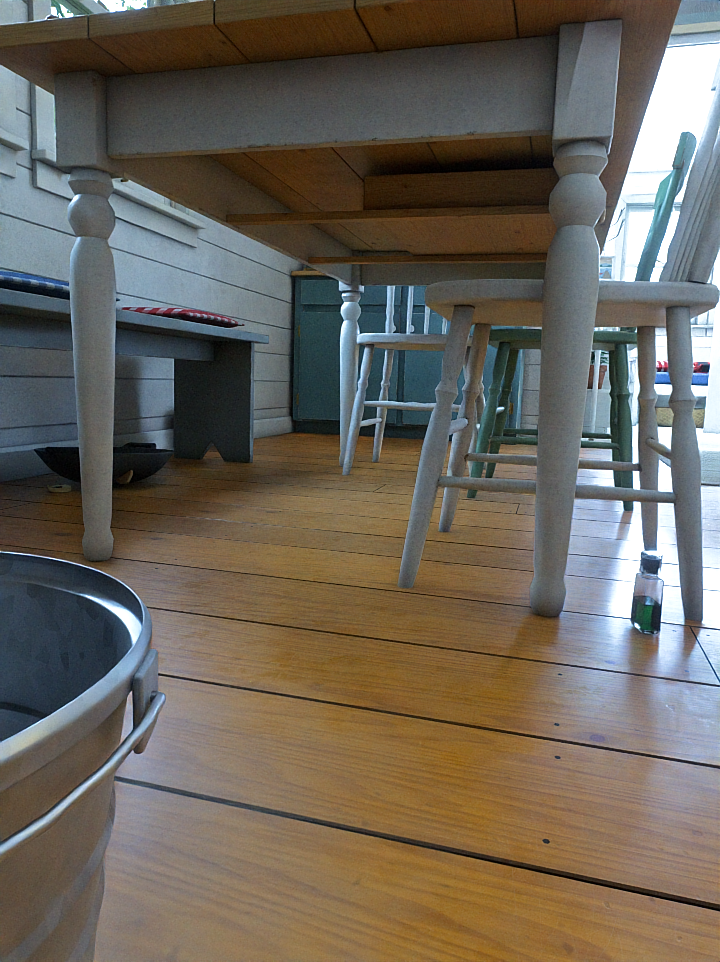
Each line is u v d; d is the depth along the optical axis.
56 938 0.198
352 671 0.730
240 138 0.966
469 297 0.967
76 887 0.206
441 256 1.816
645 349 1.239
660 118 4.922
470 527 1.482
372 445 3.261
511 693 0.692
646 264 1.700
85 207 1.020
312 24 0.840
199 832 0.466
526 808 0.504
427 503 1.018
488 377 3.481
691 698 0.695
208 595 0.964
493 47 0.863
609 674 0.746
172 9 0.860
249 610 0.908
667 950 0.382
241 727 0.606
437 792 0.520
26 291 1.397
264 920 0.392
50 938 0.194
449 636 0.841
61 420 2.074
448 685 0.705
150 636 0.232
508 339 1.796
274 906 0.403
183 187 1.278
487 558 1.225
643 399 1.259
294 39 0.879
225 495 1.768
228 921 0.391
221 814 0.486
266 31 0.861
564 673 0.745
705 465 2.847
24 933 0.183
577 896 0.420
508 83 0.863
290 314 3.744
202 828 0.470
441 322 3.510
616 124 1.123
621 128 1.139
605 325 1.252
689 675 0.751
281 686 0.689
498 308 1.036
